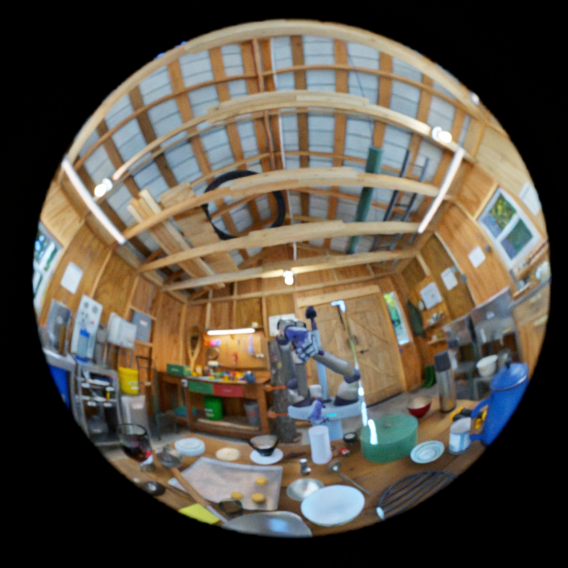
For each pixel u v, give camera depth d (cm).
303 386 66.7
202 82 44.8
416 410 29.6
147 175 100.5
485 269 81.0
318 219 263.8
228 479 13.7
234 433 112.0
